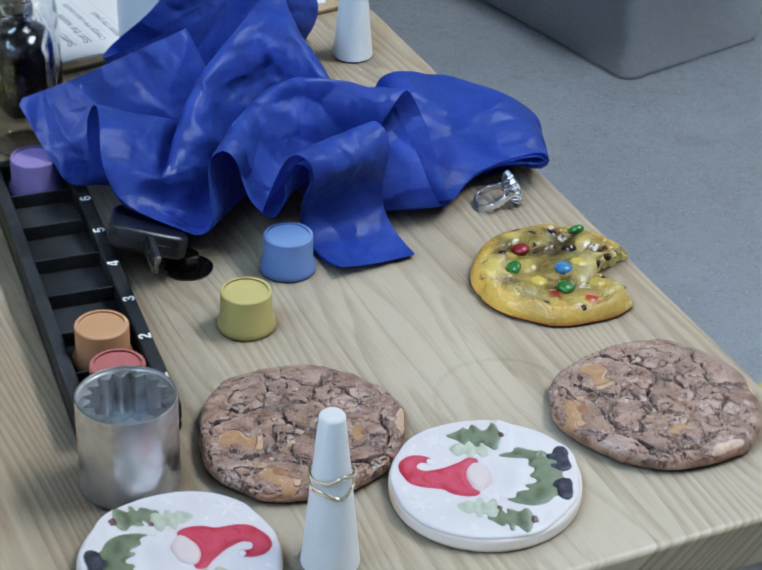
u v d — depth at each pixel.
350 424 0.887
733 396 0.912
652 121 2.769
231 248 1.034
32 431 0.895
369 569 0.820
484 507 0.841
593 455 0.890
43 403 0.913
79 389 0.845
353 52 1.219
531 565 0.825
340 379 0.916
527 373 0.944
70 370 0.908
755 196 2.596
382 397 0.905
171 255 0.992
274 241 1.002
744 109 2.808
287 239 1.004
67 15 1.260
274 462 0.862
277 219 1.060
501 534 0.828
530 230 1.035
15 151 1.061
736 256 2.466
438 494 0.849
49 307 0.953
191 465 0.877
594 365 0.932
